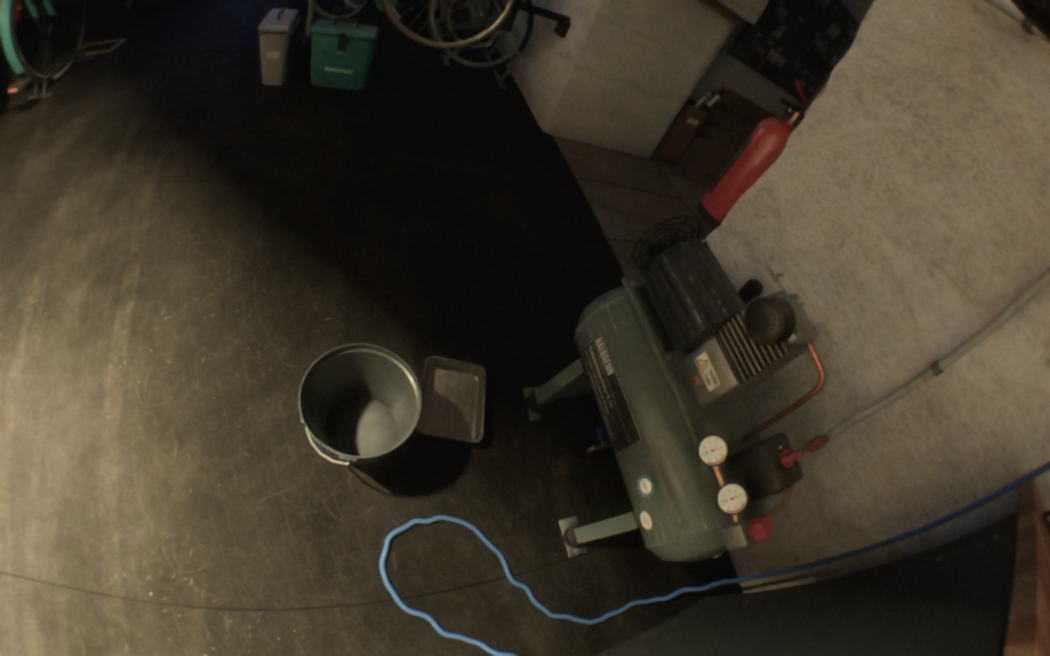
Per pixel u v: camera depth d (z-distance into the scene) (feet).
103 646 0.934
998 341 1.255
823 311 2.512
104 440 1.766
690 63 6.041
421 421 2.935
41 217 2.260
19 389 1.475
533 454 3.096
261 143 4.147
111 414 1.896
